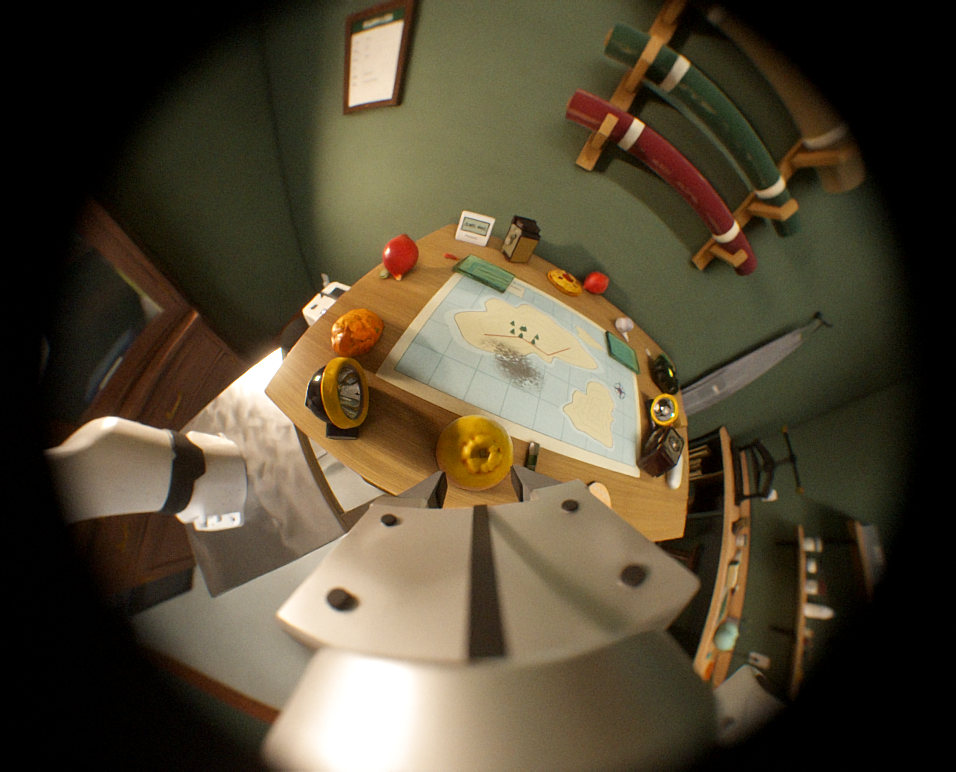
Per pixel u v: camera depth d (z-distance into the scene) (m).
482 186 0.385
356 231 0.596
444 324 0.301
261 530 0.108
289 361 0.197
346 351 0.219
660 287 0.417
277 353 0.245
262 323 0.679
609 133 0.106
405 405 0.232
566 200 0.352
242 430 0.161
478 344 0.302
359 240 0.639
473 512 0.057
